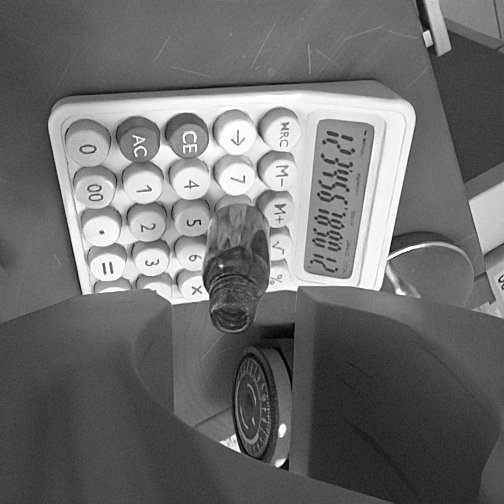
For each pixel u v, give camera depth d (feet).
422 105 0.858
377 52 0.790
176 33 0.710
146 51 0.714
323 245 0.904
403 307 0.267
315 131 0.790
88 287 0.859
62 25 0.672
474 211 1.547
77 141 0.691
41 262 0.861
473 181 1.569
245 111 0.754
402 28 0.777
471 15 3.750
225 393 1.149
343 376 0.274
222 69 0.751
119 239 0.826
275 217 0.832
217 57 0.740
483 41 2.116
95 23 0.680
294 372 0.386
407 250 0.978
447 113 1.880
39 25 0.666
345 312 0.267
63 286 0.897
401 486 0.234
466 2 3.688
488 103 1.815
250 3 0.709
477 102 1.846
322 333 0.288
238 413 1.052
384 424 0.246
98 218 0.761
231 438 1.740
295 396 0.380
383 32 0.774
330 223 0.877
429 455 0.209
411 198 0.962
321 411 0.297
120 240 0.827
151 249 0.813
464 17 3.747
